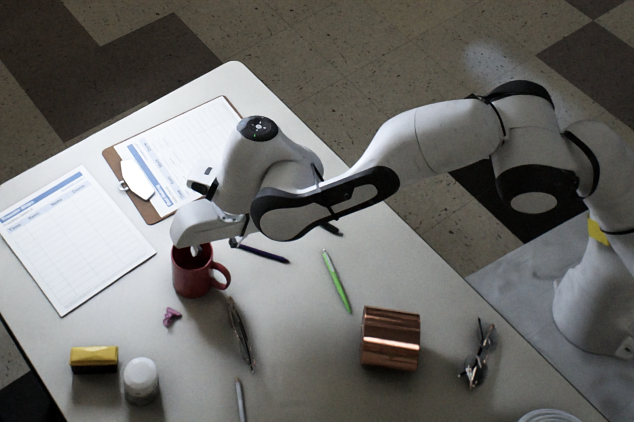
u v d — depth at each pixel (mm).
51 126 3125
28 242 1955
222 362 1790
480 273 2020
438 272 1935
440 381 1778
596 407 1834
